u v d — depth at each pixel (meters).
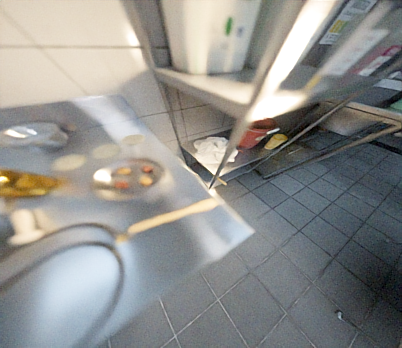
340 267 0.710
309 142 1.551
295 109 1.005
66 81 0.255
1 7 0.164
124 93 0.325
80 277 0.143
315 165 1.273
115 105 0.327
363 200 1.014
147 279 0.144
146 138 0.330
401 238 0.827
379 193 1.066
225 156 0.307
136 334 0.528
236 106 0.169
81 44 0.221
